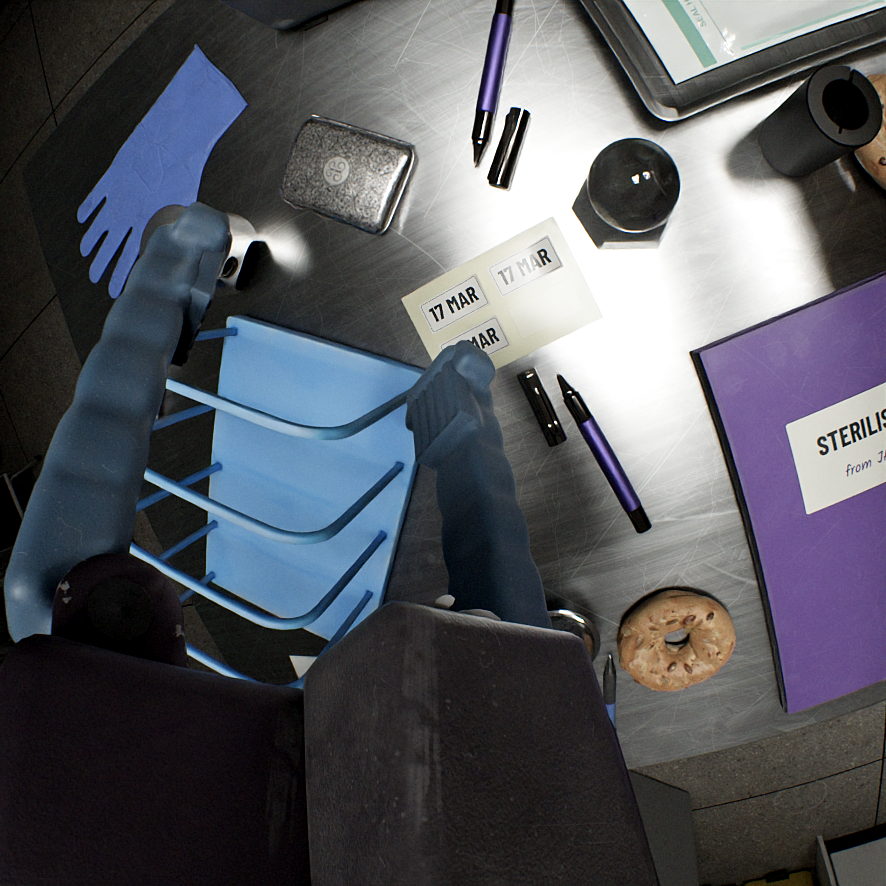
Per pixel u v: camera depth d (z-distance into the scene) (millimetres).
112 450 75
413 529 389
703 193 268
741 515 310
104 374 83
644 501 331
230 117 337
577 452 336
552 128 283
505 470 151
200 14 320
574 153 284
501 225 310
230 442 396
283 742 51
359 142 303
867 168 219
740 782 1353
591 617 366
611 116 270
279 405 373
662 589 344
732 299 280
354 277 348
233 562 433
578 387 325
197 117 345
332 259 349
